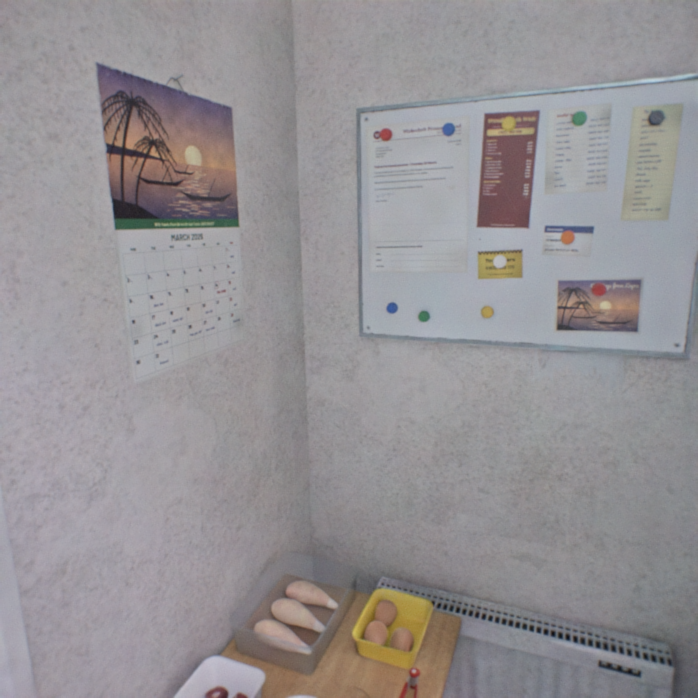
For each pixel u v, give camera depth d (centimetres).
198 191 86.7
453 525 122.5
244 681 89.8
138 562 79.9
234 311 98.5
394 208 111.0
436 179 106.6
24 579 62.5
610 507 108.6
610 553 110.5
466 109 101.9
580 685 109.1
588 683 107.9
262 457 112.1
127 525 77.3
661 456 103.0
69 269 65.4
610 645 107.1
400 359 118.7
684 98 89.0
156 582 83.9
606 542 110.4
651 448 103.3
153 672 84.7
